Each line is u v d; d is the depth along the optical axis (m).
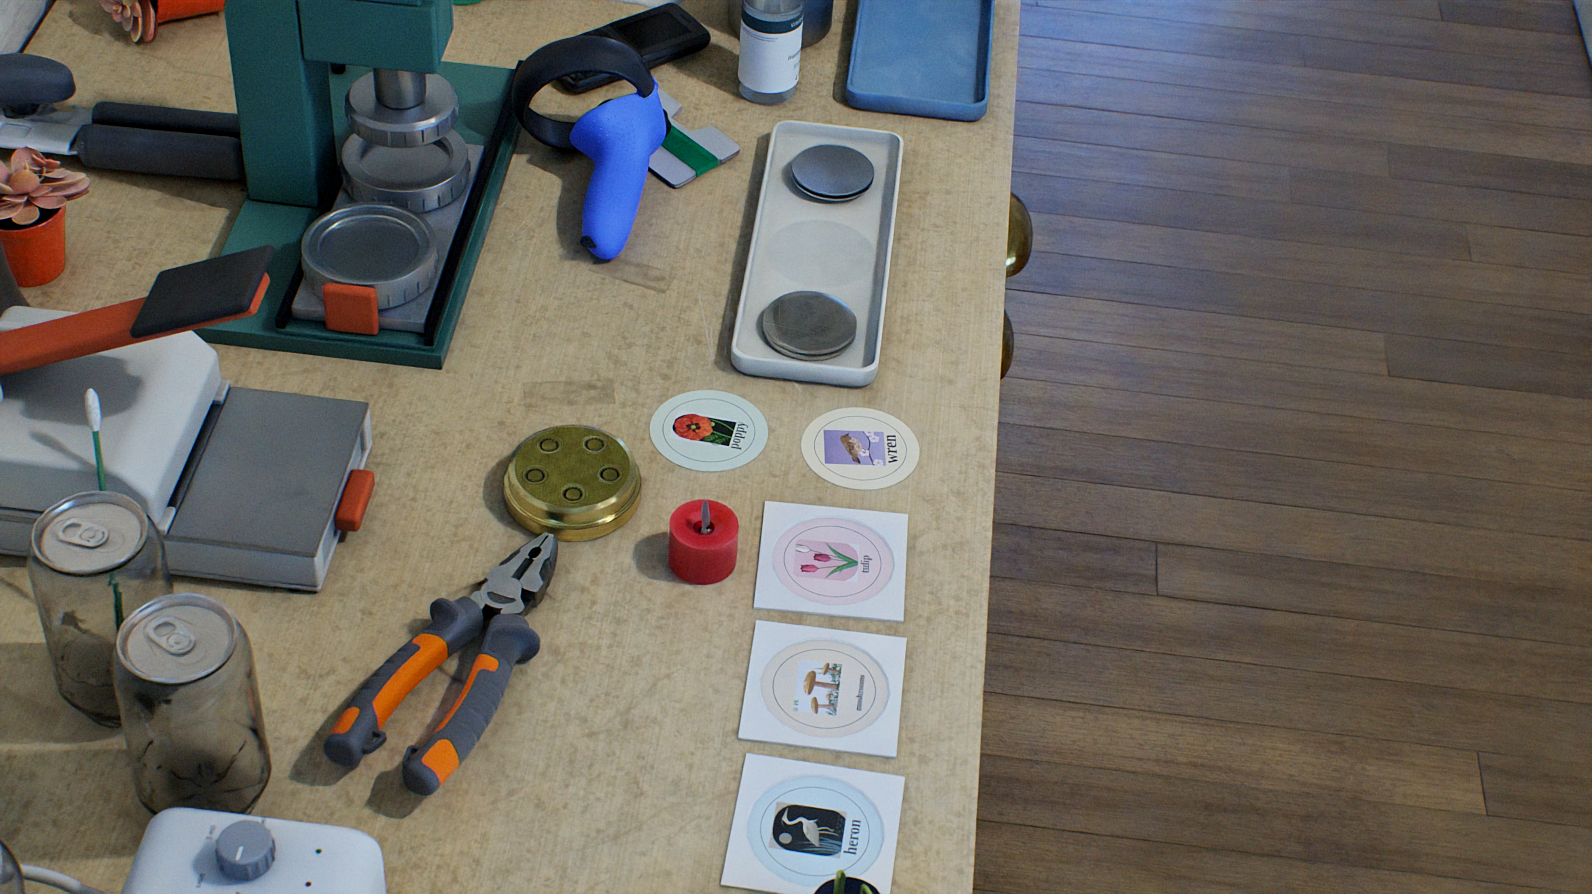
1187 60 3.232
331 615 1.198
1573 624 2.467
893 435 1.328
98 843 1.083
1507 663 2.419
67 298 1.370
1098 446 2.627
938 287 1.431
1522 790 2.293
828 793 1.133
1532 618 2.470
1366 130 3.133
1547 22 3.370
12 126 1.464
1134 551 2.506
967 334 1.399
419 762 1.094
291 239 1.406
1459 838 2.243
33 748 1.122
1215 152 3.072
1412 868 2.212
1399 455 2.649
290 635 1.186
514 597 1.194
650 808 1.119
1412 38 3.314
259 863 0.984
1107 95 3.155
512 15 1.626
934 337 1.395
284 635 1.186
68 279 1.383
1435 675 2.400
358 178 1.402
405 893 1.073
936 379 1.367
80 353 1.164
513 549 1.242
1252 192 3.010
